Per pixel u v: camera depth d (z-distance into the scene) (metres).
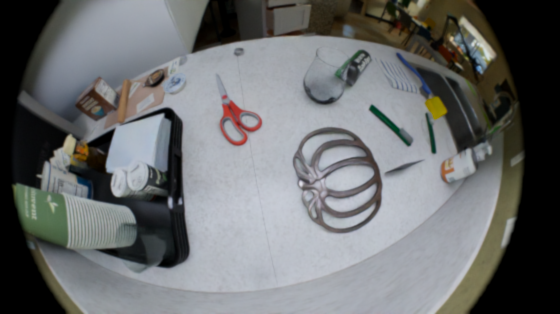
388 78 0.351
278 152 0.277
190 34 0.492
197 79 0.351
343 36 1.935
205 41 1.909
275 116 0.303
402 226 0.215
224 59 0.375
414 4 1.569
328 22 1.635
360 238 0.218
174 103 0.327
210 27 2.107
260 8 1.063
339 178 0.257
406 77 0.353
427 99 0.334
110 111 0.325
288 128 0.293
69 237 0.062
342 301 0.116
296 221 0.235
